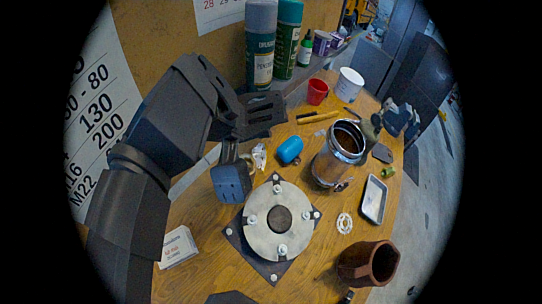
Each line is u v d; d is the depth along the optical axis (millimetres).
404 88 1121
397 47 1562
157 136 52
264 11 207
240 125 204
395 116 626
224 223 424
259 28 231
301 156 567
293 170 534
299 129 637
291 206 360
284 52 345
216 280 330
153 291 266
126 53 131
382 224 422
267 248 304
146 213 50
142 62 162
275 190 369
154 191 59
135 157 54
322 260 373
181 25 181
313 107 720
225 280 334
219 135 185
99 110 127
